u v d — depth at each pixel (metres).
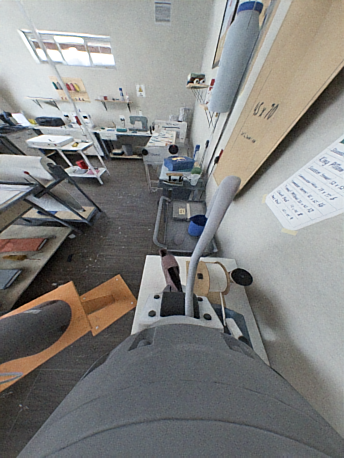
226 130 0.844
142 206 2.087
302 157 0.331
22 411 0.737
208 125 1.330
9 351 0.357
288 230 0.352
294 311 0.321
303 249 0.311
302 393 0.290
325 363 0.254
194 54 1.980
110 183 2.542
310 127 0.317
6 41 1.924
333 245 0.256
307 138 0.322
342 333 0.233
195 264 0.083
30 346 0.410
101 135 2.747
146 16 1.706
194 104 2.541
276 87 0.358
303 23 0.292
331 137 0.272
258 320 0.439
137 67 2.120
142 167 3.139
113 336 0.978
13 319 0.405
